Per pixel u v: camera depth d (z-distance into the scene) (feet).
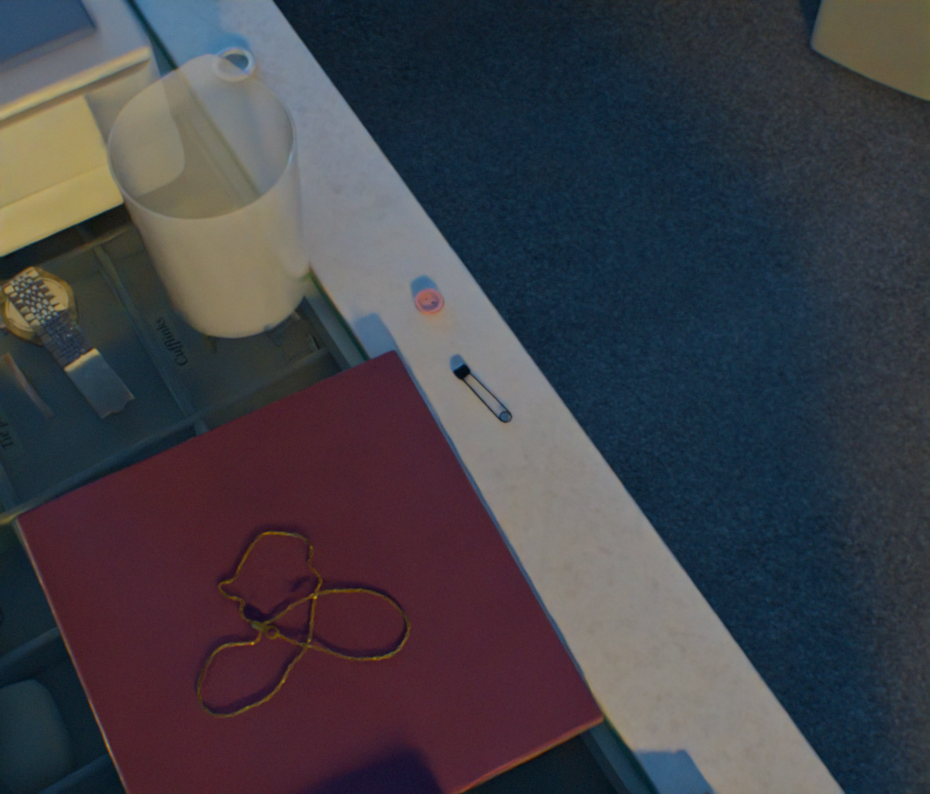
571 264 5.961
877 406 5.651
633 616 2.120
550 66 6.452
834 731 5.049
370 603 2.100
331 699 2.034
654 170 6.184
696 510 5.446
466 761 1.992
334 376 2.277
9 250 2.370
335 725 2.016
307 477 2.194
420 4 6.626
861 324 5.825
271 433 2.229
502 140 6.259
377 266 2.406
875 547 5.374
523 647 2.069
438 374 2.310
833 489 5.485
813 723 5.063
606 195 6.123
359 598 2.104
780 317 5.841
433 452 2.213
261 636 2.077
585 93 6.380
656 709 2.055
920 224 6.053
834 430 5.602
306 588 2.111
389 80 6.416
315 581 2.116
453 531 2.153
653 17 6.587
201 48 2.627
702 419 5.626
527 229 6.042
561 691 2.038
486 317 2.359
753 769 2.014
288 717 2.022
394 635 2.078
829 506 5.452
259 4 2.677
